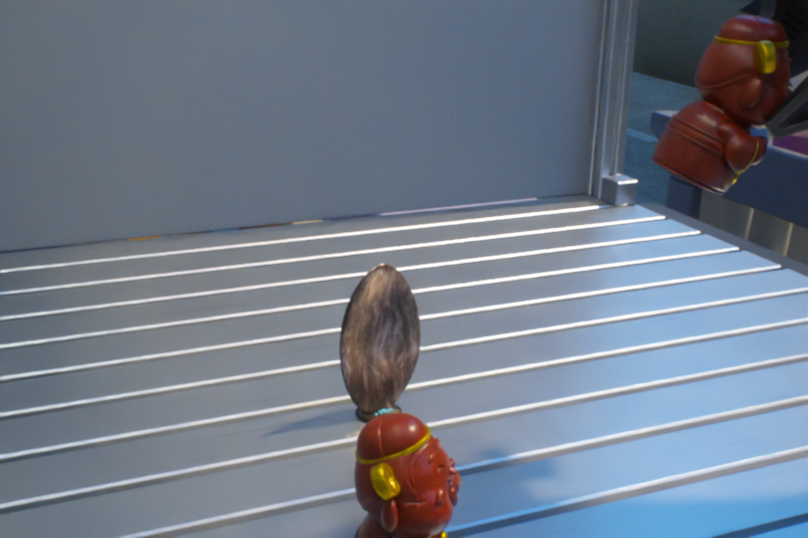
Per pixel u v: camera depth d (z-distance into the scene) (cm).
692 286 99.0
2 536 58.9
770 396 77.8
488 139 120.9
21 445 68.3
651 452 69.5
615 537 60.3
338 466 66.8
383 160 116.4
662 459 68.7
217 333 85.8
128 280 97.1
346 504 62.7
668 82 759.9
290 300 93.0
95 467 65.9
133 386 76.5
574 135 125.4
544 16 119.2
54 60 99.8
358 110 113.5
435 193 120.1
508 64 119.1
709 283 99.9
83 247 104.7
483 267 102.4
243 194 111.0
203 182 108.9
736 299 96.3
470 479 65.7
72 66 100.6
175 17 103.1
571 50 121.9
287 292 94.8
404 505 51.4
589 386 78.5
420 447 52.2
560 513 63.7
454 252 106.3
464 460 67.9
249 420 72.1
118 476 65.0
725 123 57.7
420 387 78.1
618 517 62.2
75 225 105.0
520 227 114.7
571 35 121.3
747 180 181.0
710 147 57.7
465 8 115.1
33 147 101.3
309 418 72.6
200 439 69.5
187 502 62.5
